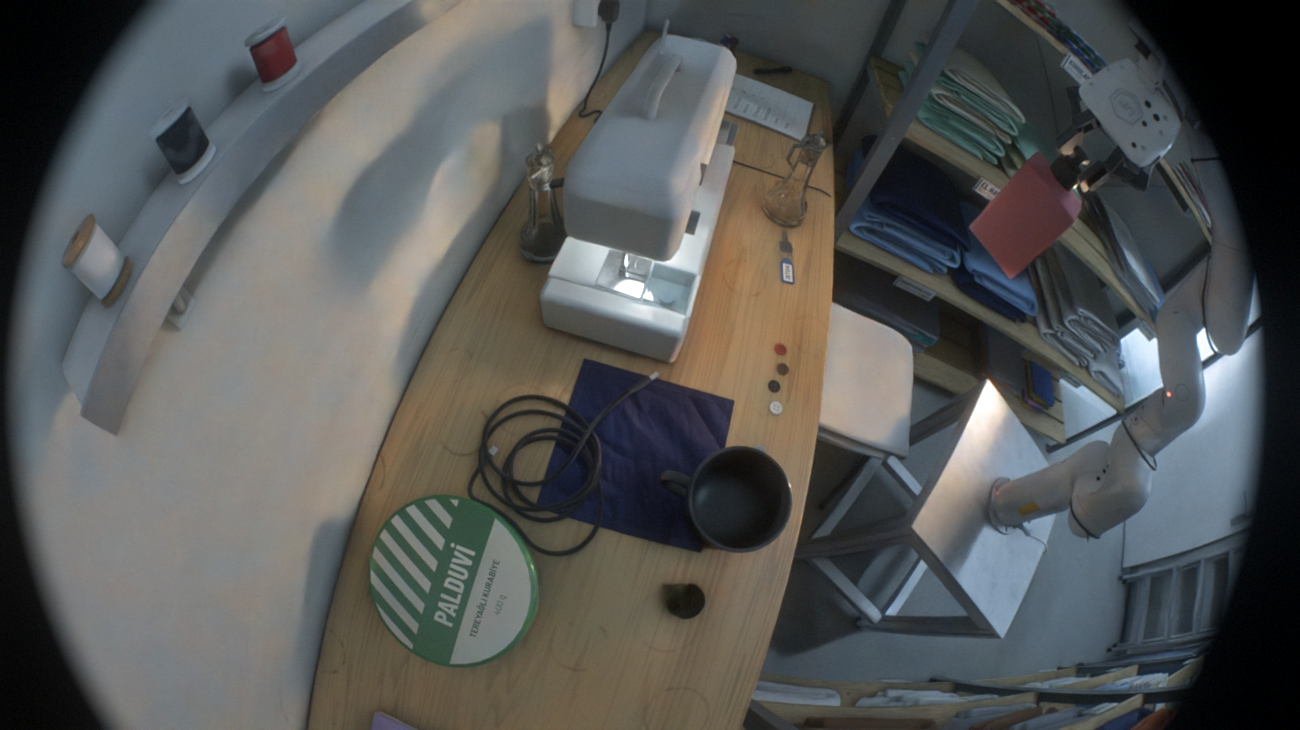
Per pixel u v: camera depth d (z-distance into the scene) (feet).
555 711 1.466
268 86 0.496
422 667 1.468
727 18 3.029
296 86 0.472
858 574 4.159
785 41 3.074
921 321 4.291
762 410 2.002
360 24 0.610
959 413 3.019
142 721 0.335
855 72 3.094
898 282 3.529
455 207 1.804
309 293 1.090
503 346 2.004
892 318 4.302
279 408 1.079
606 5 1.869
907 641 3.887
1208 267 0.556
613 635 1.610
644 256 1.475
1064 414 5.236
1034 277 3.651
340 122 0.910
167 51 0.260
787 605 4.010
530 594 1.420
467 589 1.400
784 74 3.215
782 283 2.269
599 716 1.474
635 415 1.940
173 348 0.612
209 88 0.430
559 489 1.800
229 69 0.452
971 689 3.057
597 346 2.042
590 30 2.279
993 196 2.309
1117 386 3.288
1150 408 1.048
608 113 1.364
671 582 1.706
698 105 1.421
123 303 0.327
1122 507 1.149
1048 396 4.413
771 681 3.371
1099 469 1.449
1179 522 3.004
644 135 1.316
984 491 2.392
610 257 1.883
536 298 2.106
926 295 3.515
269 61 0.448
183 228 0.377
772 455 1.931
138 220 0.385
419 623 1.331
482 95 1.577
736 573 1.737
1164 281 2.575
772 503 1.717
